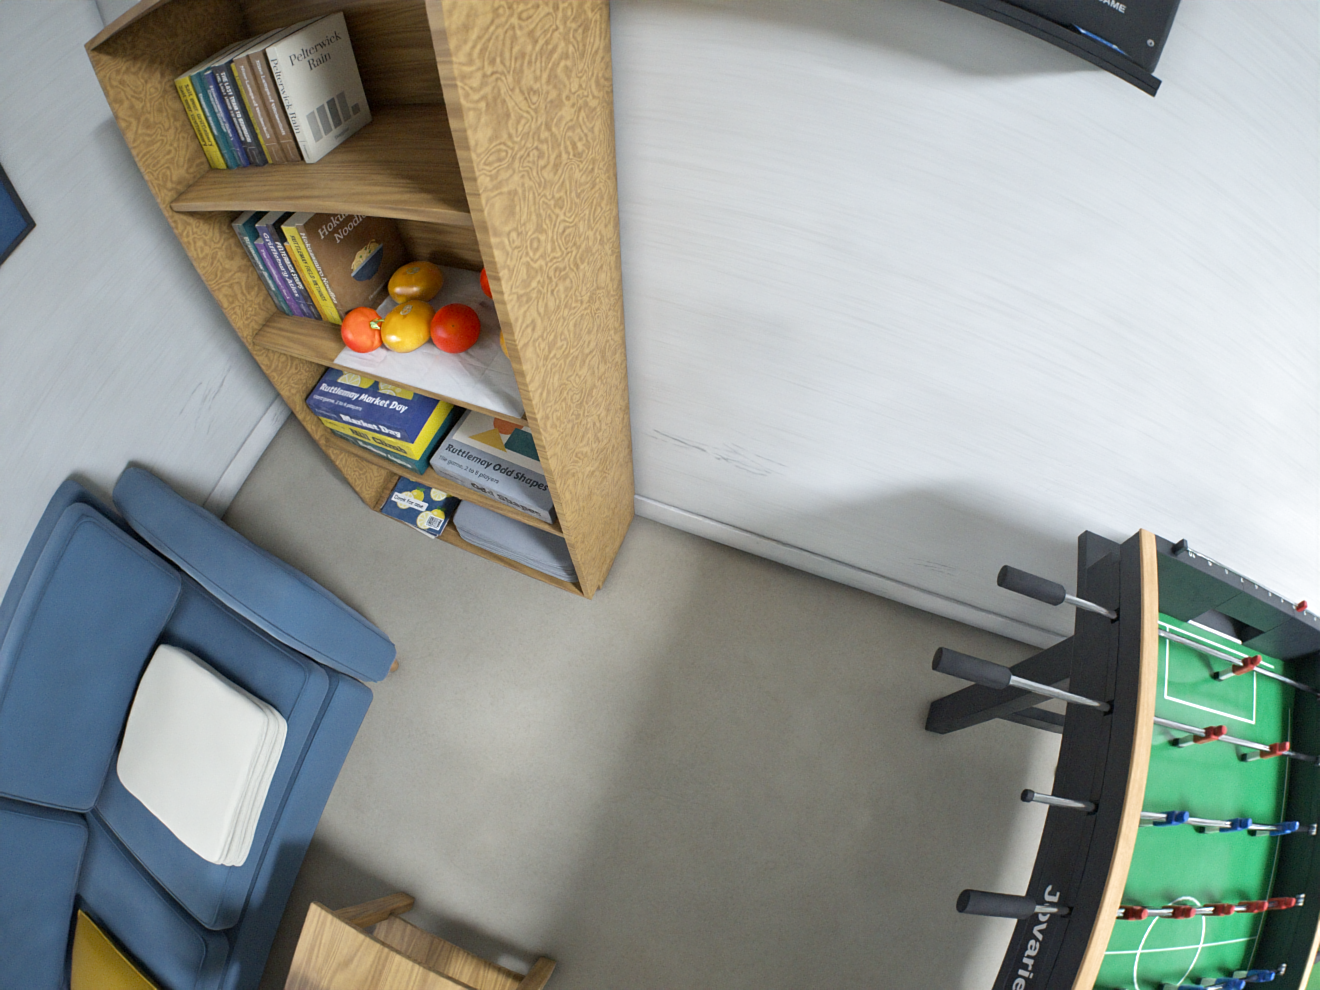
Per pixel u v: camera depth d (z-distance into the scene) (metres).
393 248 0.958
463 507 1.456
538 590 1.524
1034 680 0.895
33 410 0.806
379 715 1.342
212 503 1.554
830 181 0.635
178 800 0.738
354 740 1.304
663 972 1.047
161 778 0.753
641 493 1.539
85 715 0.737
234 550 0.937
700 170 0.690
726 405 1.105
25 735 0.557
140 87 0.448
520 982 0.918
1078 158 0.452
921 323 0.766
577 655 1.440
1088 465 0.831
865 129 0.553
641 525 1.618
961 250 0.637
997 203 0.556
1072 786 0.610
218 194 0.607
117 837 0.763
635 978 1.038
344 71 0.567
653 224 0.798
